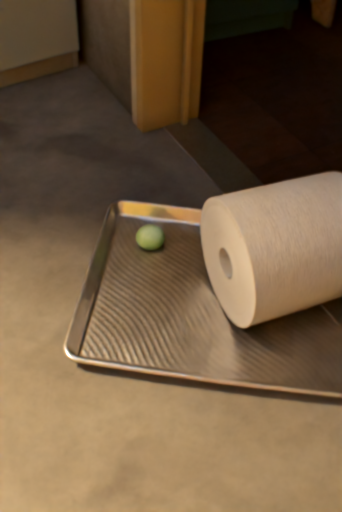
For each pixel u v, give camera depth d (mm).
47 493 640
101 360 771
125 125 1151
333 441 695
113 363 742
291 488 652
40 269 882
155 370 736
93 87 1254
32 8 1129
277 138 1135
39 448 680
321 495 645
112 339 796
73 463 669
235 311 784
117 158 1075
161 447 688
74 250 911
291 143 1125
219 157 1081
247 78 1299
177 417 717
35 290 853
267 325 818
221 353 785
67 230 941
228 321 822
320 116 1199
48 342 790
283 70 1335
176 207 949
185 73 1057
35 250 909
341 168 1076
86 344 789
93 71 1297
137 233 912
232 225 711
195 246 922
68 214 968
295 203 720
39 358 771
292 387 722
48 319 817
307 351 788
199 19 998
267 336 805
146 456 679
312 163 1083
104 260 894
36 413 714
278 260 691
